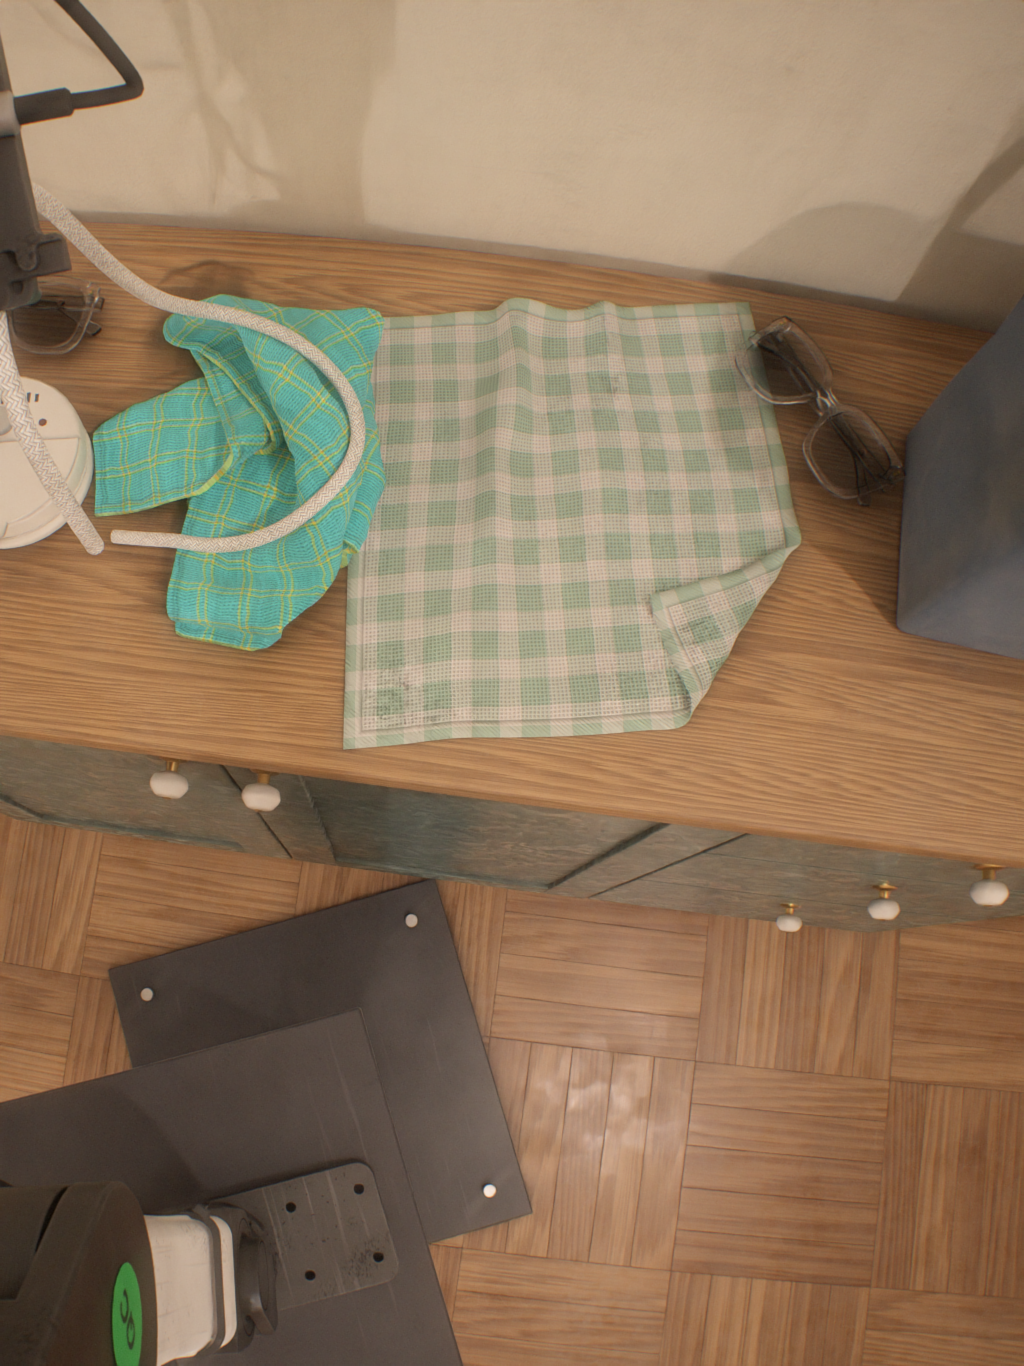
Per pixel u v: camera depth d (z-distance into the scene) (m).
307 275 0.713
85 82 0.615
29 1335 0.168
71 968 1.467
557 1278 1.360
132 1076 0.583
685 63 0.543
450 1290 1.361
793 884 0.988
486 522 0.657
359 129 0.633
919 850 0.622
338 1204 0.556
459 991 1.434
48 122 0.652
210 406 0.668
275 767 0.647
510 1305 1.354
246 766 0.658
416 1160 1.387
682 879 1.059
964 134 0.552
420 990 1.436
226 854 1.495
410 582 0.661
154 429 0.665
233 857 1.494
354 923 1.457
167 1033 1.432
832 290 0.710
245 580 0.648
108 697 0.652
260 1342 0.550
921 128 0.554
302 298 0.709
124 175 0.700
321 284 0.711
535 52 0.553
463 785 0.634
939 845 0.618
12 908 1.487
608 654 0.648
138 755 0.821
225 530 0.655
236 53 0.581
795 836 0.633
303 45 0.570
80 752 0.846
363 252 0.716
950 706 0.636
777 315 0.698
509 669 0.648
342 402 0.641
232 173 0.688
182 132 0.652
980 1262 1.341
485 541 0.656
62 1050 1.443
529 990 1.444
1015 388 0.512
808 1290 1.344
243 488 0.652
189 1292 0.371
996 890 0.732
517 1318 1.350
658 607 0.648
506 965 1.452
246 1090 0.580
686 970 1.443
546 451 0.678
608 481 0.669
